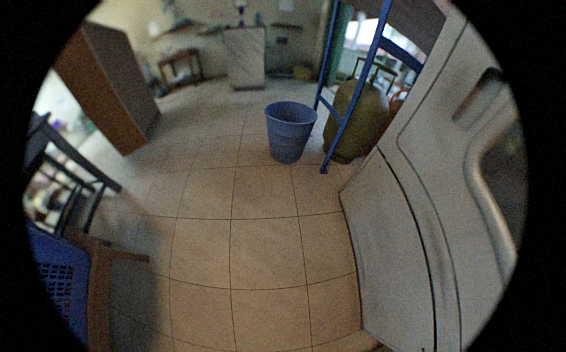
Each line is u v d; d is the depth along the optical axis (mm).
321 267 425
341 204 553
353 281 381
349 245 471
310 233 503
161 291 297
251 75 1220
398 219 239
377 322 190
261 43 877
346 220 506
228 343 227
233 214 534
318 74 1949
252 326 284
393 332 120
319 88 548
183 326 233
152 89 1566
